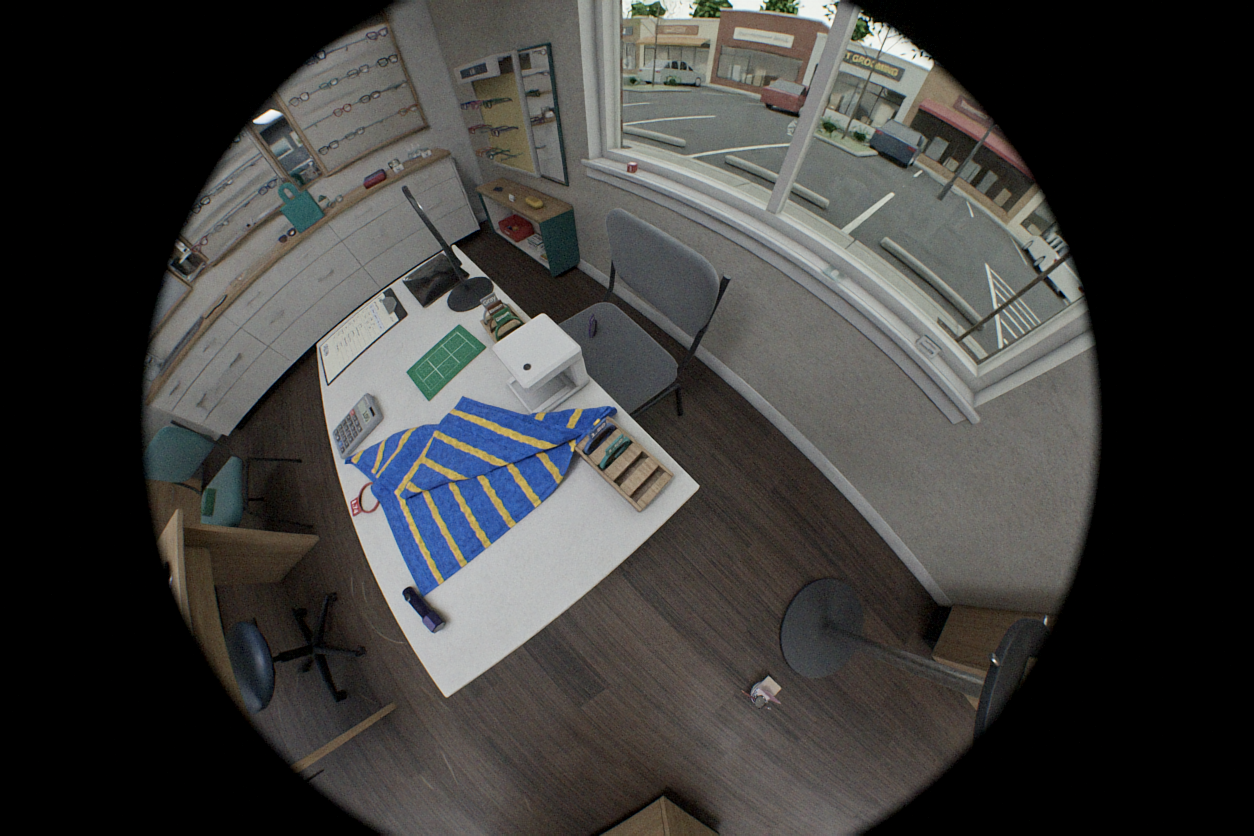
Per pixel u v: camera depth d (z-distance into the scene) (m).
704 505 1.148
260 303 0.997
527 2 0.442
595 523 0.427
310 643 0.705
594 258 1.565
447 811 0.521
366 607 0.917
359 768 0.544
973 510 0.572
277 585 0.886
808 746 0.668
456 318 0.613
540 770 0.672
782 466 1.210
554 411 0.506
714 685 0.837
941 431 0.590
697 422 1.304
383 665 0.812
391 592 0.365
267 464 1.186
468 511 0.426
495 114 1.078
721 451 1.245
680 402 1.127
